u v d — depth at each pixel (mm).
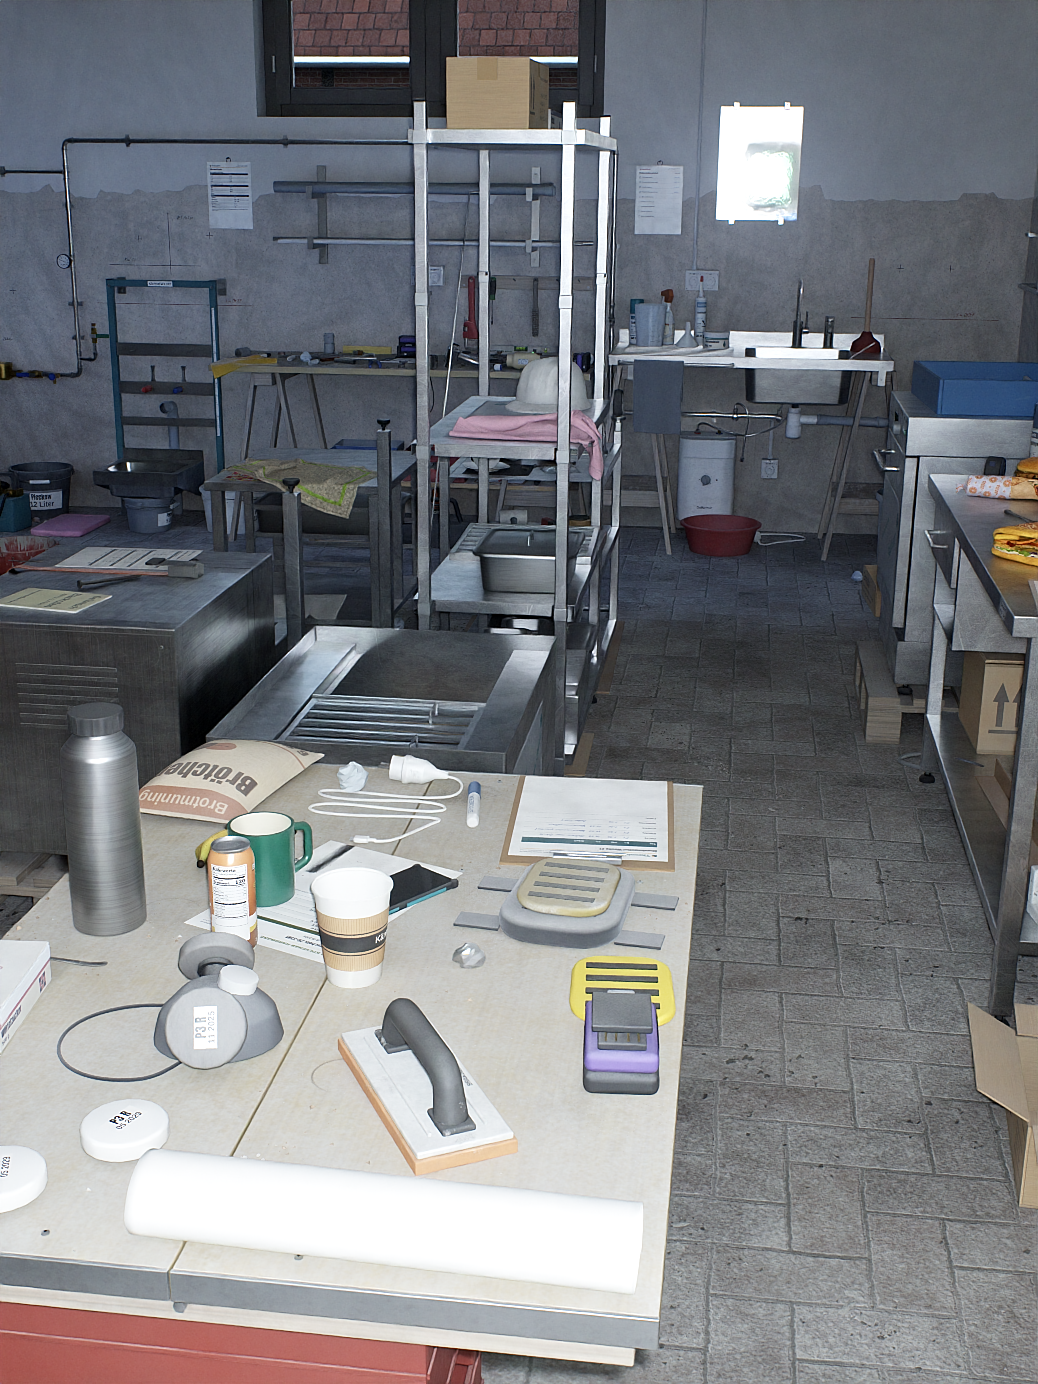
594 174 7376
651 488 7619
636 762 4665
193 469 7626
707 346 7266
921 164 7174
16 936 1914
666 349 7208
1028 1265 2513
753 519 7365
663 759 4691
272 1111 1561
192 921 1956
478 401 4824
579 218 7440
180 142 7509
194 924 1948
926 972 3441
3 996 1670
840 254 7331
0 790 3505
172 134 7581
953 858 4022
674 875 2098
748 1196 2678
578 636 4961
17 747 3469
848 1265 2509
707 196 7336
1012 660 4083
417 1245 1302
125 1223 1344
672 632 6007
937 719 4425
